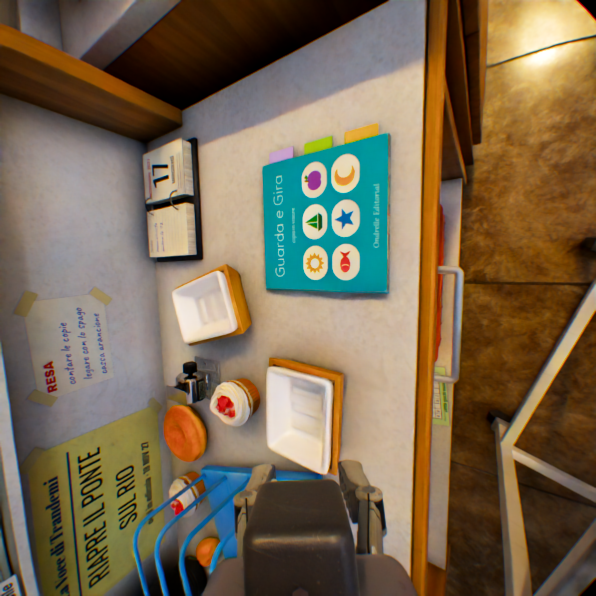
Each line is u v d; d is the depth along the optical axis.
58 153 0.419
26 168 0.391
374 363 0.329
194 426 0.495
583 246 0.733
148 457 0.557
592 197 0.748
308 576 0.056
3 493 0.326
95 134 0.457
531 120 0.797
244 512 0.122
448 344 0.869
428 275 0.287
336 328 0.351
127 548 0.531
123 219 0.500
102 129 0.465
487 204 0.873
